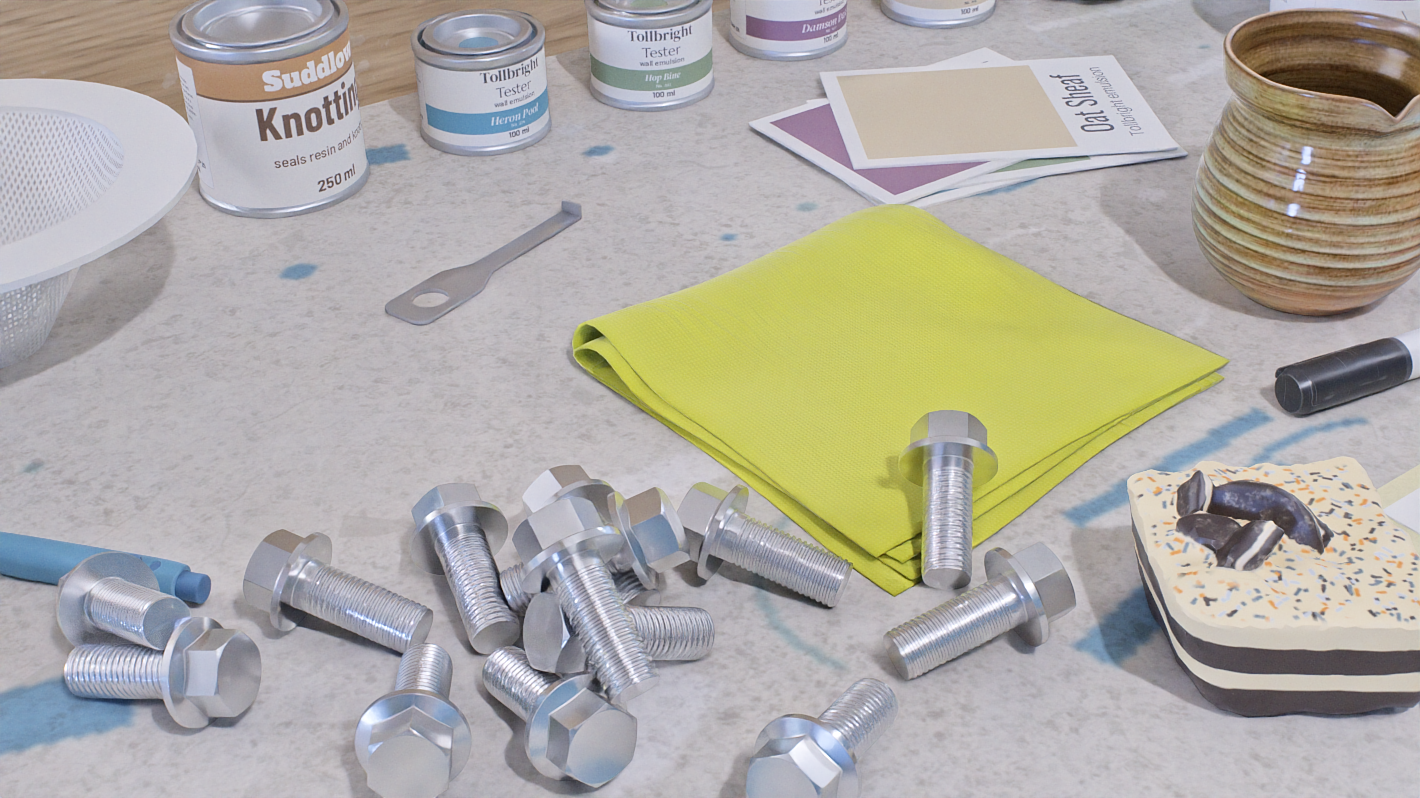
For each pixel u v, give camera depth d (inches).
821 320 27.37
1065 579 20.99
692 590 22.51
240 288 29.05
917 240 28.70
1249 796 19.43
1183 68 35.46
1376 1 33.42
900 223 28.99
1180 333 27.29
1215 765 19.82
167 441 25.48
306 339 27.69
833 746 18.66
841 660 21.37
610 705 19.18
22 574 22.79
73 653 20.91
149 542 23.56
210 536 23.64
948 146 32.23
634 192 31.55
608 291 28.71
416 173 32.35
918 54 36.32
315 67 30.01
